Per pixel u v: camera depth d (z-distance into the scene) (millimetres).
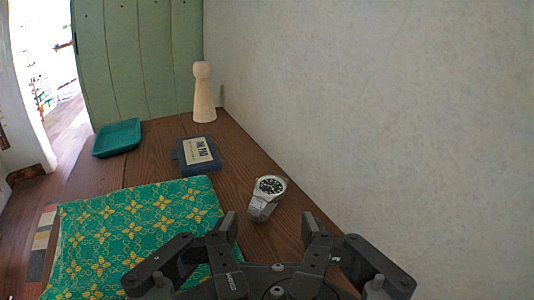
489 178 77
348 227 226
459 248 98
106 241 170
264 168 343
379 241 183
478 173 86
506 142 63
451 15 75
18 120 897
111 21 443
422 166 131
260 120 382
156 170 318
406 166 146
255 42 328
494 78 63
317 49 208
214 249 91
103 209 212
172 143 396
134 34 511
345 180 219
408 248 148
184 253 106
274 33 272
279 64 283
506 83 55
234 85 464
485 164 80
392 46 130
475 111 82
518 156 55
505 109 60
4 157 873
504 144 65
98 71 504
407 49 119
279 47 271
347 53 174
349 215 222
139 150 366
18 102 835
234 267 77
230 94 502
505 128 63
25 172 1090
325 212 264
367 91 167
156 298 63
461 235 98
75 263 136
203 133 438
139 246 178
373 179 182
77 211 199
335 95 205
